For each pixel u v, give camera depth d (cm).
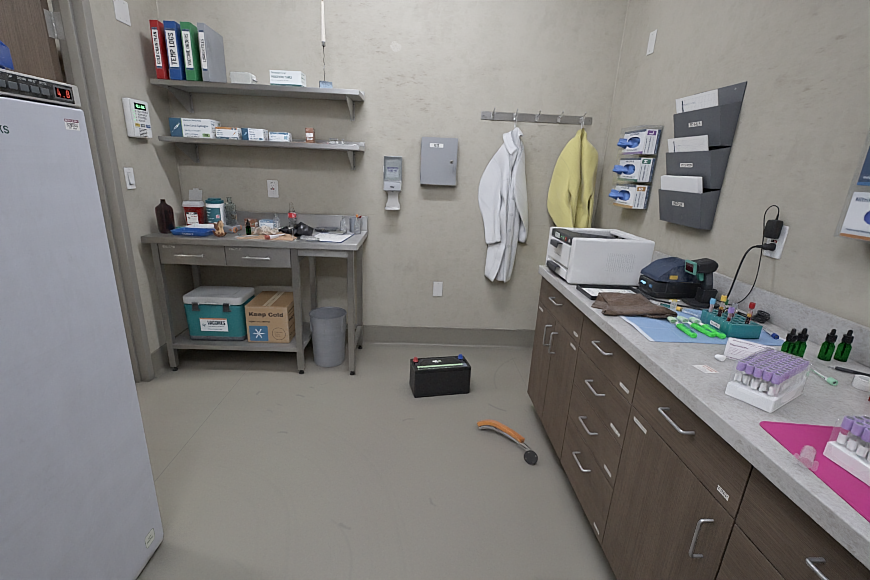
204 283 303.5
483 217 295.4
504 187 277.8
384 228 295.9
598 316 146.9
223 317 264.9
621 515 131.4
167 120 265.6
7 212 88.1
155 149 254.5
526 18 259.7
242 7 252.9
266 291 292.3
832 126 128.8
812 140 135.2
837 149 127.0
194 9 252.4
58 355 101.9
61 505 104.2
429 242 299.9
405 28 259.1
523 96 273.0
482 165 285.2
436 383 250.7
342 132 275.9
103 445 117.9
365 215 292.7
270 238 244.8
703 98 174.3
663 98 218.7
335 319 271.8
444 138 272.6
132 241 236.4
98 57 205.7
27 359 93.7
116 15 217.8
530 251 304.4
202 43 233.6
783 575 74.5
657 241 220.0
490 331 322.1
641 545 119.7
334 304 311.6
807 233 135.9
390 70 265.9
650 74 231.8
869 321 116.6
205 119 251.9
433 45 262.4
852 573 63.1
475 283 310.3
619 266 181.7
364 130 276.0
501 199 286.9
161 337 266.7
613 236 208.3
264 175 282.4
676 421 105.8
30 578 96.3
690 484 99.8
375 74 266.3
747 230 160.5
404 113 273.7
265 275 303.2
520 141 272.8
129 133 228.9
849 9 124.8
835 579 65.5
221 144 268.9
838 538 63.0
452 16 258.0
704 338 129.3
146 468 137.6
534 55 266.0
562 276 190.0
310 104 270.3
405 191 288.7
